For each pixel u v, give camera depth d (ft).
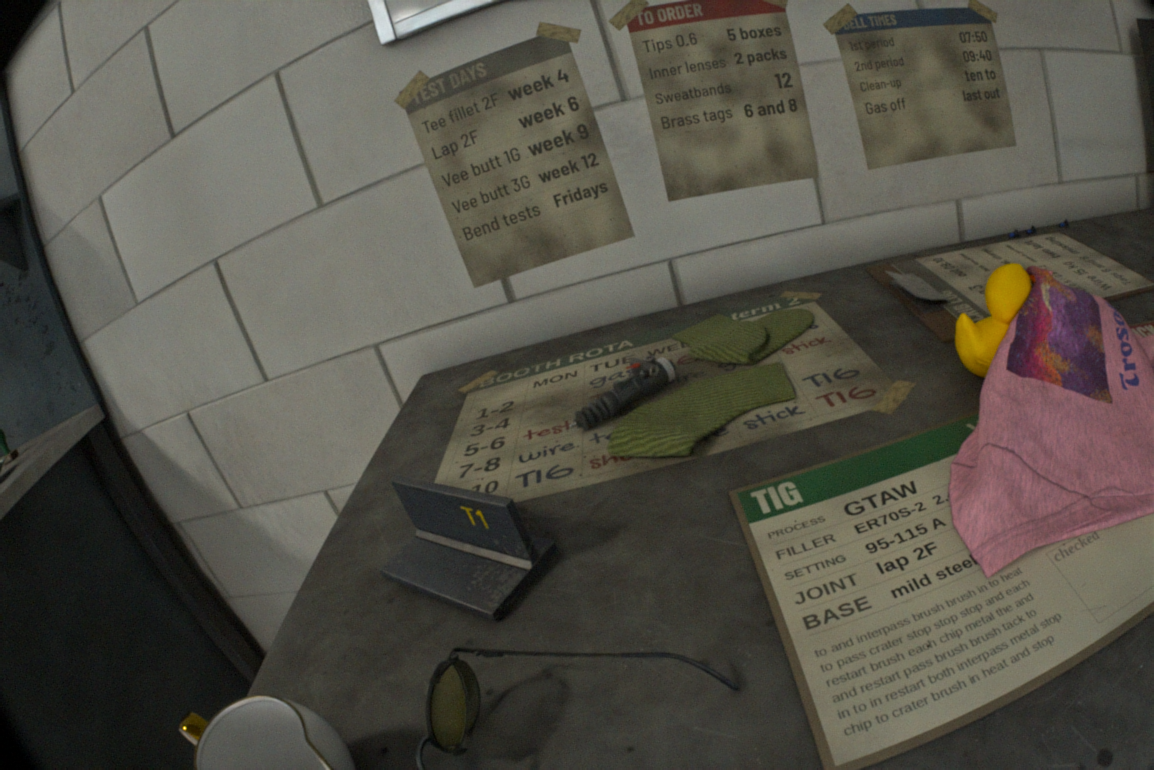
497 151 2.224
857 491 1.189
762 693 0.859
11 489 1.929
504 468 1.706
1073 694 0.605
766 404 1.592
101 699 2.221
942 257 2.120
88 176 2.180
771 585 1.049
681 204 2.317
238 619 3.598
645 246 2.399
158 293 2.505
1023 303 1.224
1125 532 0.785
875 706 0.753
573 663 1.029
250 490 3.036
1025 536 0.866
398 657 1.141
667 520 1.317
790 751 0.747
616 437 1.561
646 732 0.857
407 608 1.277
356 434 2.837
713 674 0.877
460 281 2.478
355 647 1.194
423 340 2.604
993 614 0.799
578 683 0.985
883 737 0.701
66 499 2.453
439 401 2.285
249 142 2.182
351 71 2.063
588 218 2.344
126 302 2.519
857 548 1.053
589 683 0.979
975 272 1.918
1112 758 0.477
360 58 2.039
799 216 2.315
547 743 0.882
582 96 2.121
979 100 2.000
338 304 2.532
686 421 1.594
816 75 2.043
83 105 1.991
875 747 0.692
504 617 1.182
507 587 1.219
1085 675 0.619
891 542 1.033
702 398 1.703
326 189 2.293
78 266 2.409
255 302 2.527
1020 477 0.975
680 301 2.514
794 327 1.936
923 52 1.937
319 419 2.806
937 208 2.255
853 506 1.155
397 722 0.982
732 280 2.454
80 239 2.337
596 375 2.076
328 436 2.848
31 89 1.880
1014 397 1.126
